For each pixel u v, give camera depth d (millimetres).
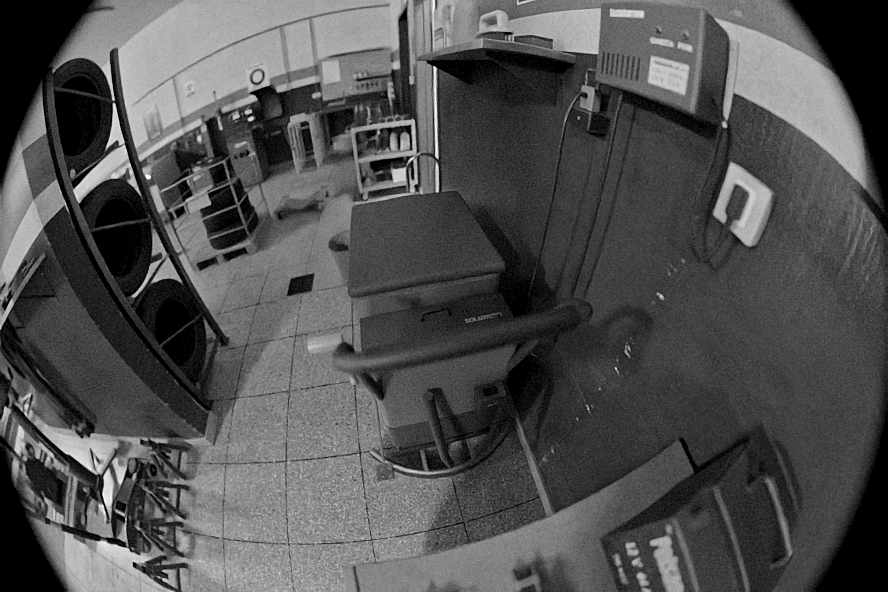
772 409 191
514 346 755
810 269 124
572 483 821
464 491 1114
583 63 436
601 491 342
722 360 297
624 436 563
